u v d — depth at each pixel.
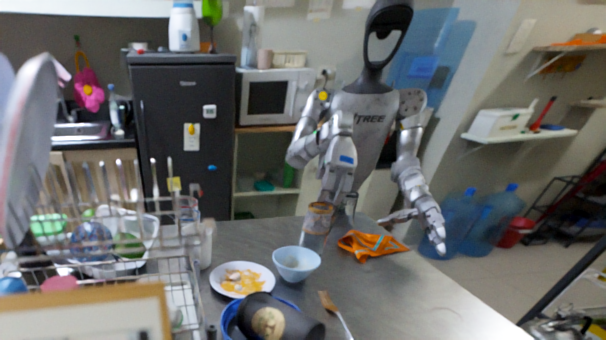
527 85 1.946
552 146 2.238
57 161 1.690
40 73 0.402
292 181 2.320
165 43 1.889
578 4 1.728
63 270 0.833
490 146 2.157
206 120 1.677
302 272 0.732
